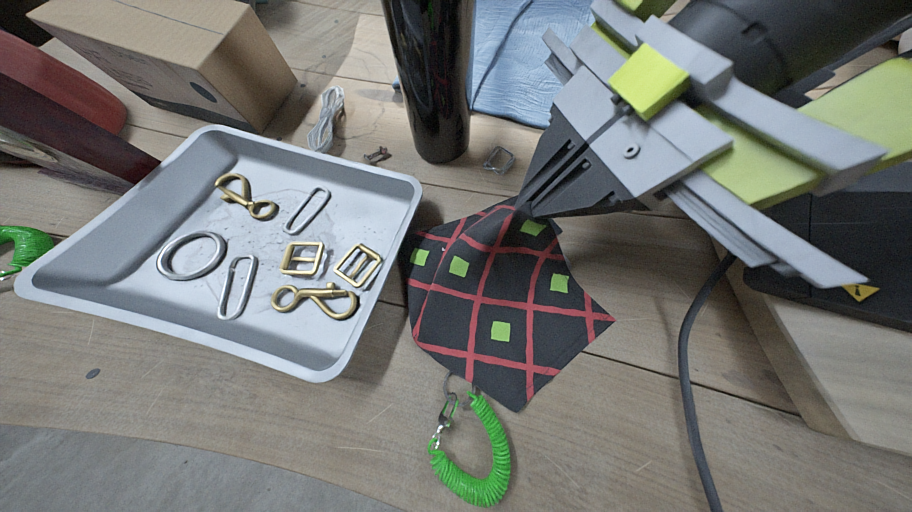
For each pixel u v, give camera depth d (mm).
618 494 180
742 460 185
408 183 253
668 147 119
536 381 204
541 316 223
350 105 351
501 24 370
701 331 213
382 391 211
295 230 269
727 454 186
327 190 287
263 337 224
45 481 939
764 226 106
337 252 260
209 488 879
